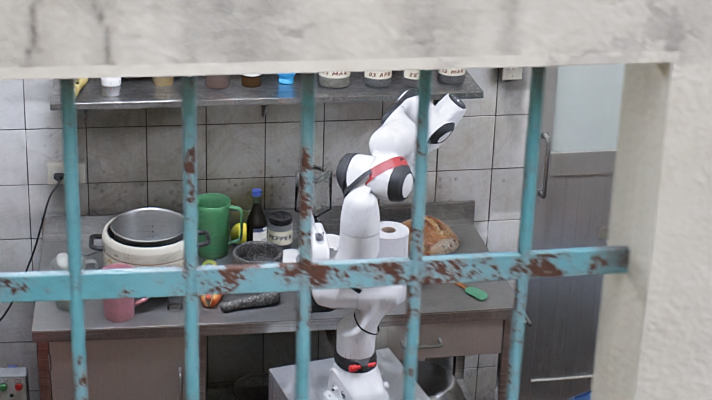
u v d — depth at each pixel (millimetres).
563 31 1052
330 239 4291
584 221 4648
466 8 1036
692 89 1082
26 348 4486
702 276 1134
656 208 1118
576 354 4799
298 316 1145
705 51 1074
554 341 4770
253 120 4361
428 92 1100
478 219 4573
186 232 1107
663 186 1103
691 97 1084
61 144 4297
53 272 1108
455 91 4170
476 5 1036
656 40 1065
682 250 1124
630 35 1061
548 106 4491
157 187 4383
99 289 1112
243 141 4377
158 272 1115
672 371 1158
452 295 4051
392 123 3670
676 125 1089
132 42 1008
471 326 3991
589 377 4823
